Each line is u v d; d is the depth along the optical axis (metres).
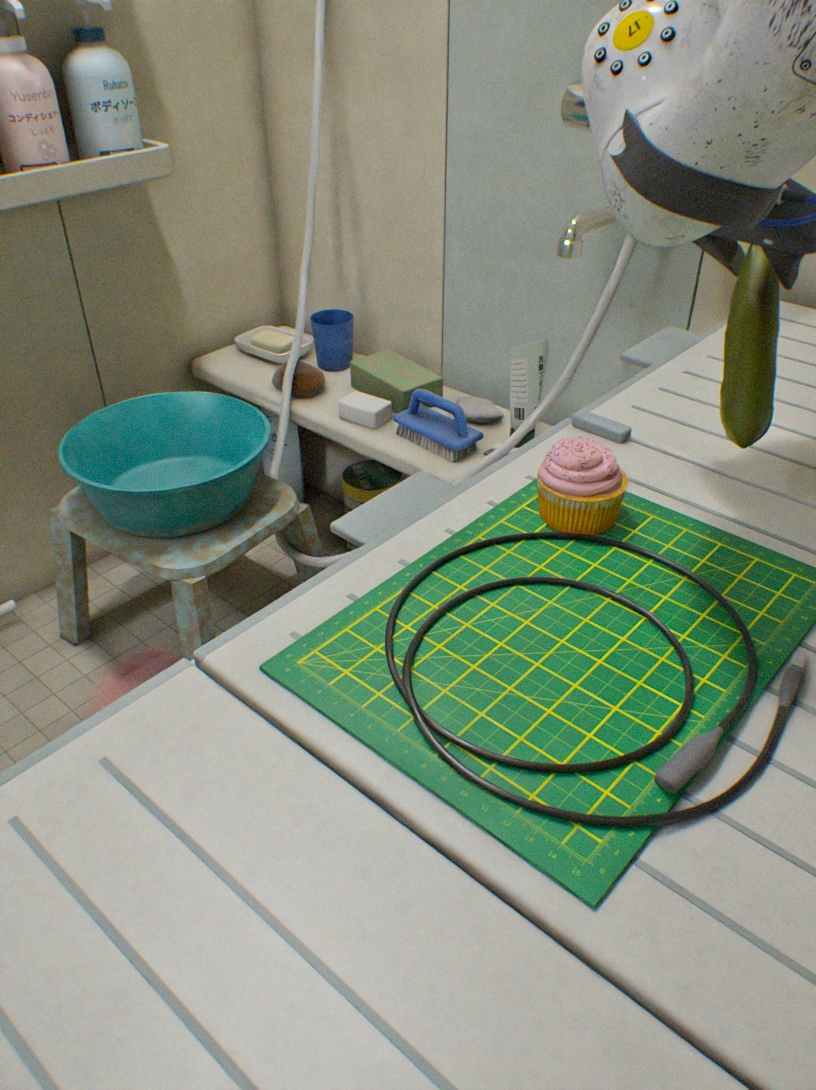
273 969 0.347
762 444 0.697
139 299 1.370
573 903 0.370
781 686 0.464
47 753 0.437
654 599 0.532
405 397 1.284
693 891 0.375
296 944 0.355
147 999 0.337
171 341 1.447
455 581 0.547
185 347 1.473
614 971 0.348
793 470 0.663
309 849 0.392
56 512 1.217
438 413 1.245
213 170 1.380
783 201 0.503
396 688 0.470
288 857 0.389
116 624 1.373
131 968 0.347
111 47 1.186
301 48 1.297
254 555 1.523
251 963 0.349
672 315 1.083
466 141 1.174
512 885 0.377
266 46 1.342
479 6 1.074
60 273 1.257
